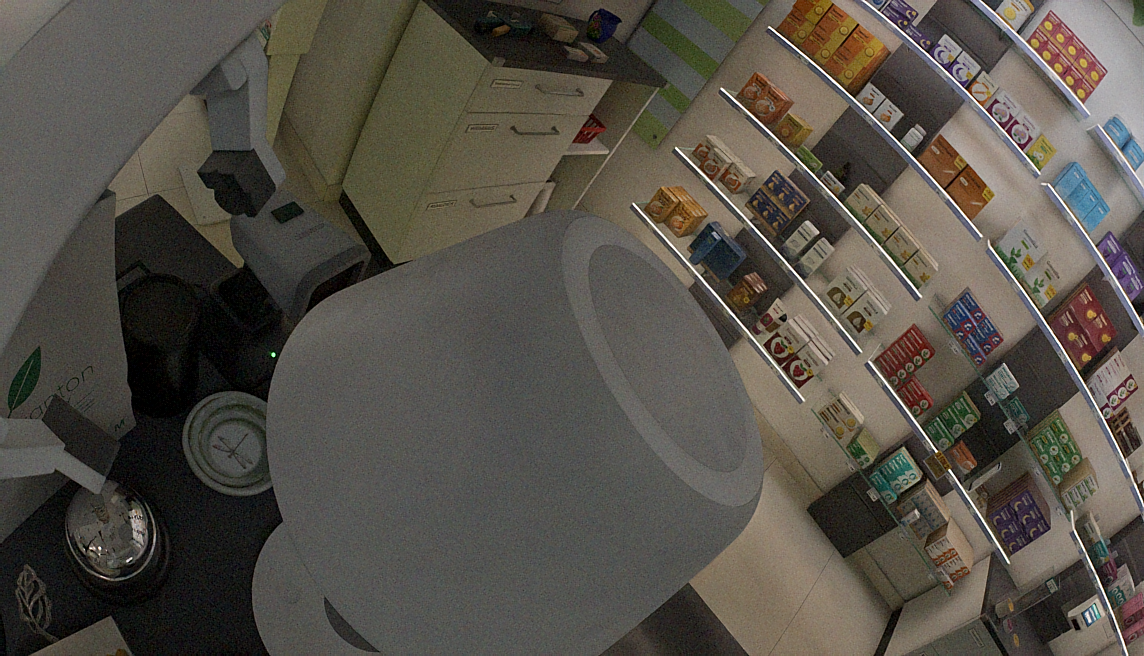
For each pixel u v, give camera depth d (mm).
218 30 101
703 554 181
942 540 1928
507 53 1543
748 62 2181
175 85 96
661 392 184
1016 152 1426
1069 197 1387
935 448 1853
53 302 240
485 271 182
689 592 1852
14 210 66
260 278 402
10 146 61
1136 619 1312
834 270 2202
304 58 2027
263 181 141
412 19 1656
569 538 161
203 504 399
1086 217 1358
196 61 99
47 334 244
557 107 1858
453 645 174
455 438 163
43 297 229
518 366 161
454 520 163
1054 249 1587
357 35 1774
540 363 160
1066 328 1458
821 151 2032
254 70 123
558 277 174
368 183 1988
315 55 1970
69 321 260
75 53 68
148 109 91
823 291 2042
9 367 219
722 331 2506
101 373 319
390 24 1653
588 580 168
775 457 2555
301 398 187
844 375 2276
